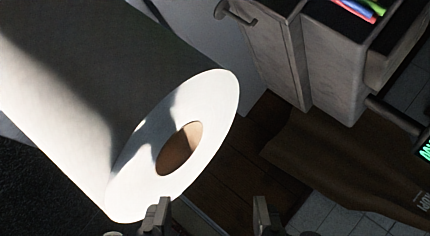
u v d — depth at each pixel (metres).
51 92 0.254
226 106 0.307
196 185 1.749
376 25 0.464
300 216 1.619
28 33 0.269
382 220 1.546
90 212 2.496
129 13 0.287
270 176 1.686
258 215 0.246
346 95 0.625
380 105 0.682
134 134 0.231
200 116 0.283
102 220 2.674
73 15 0.271
